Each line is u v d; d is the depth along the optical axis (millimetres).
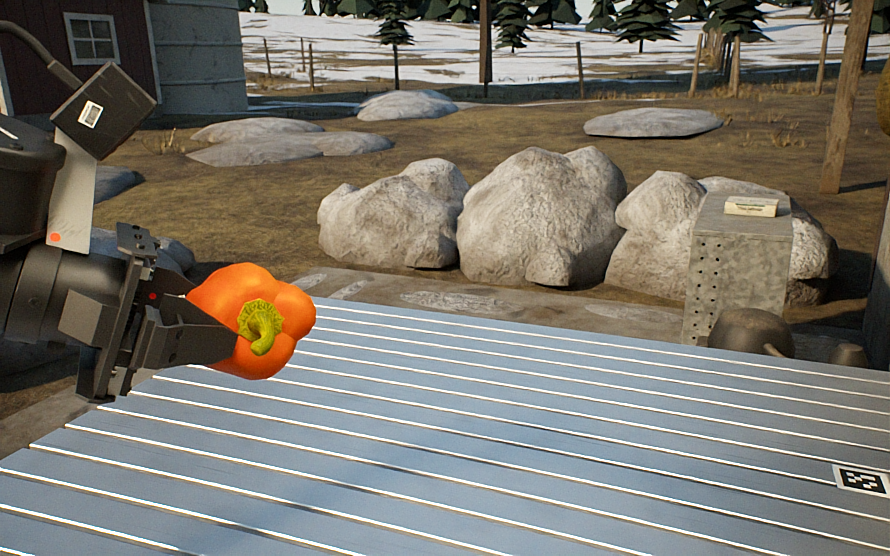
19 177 403
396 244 4826
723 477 924
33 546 823
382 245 4857
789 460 962
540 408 1100
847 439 1014
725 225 2678
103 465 970
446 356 1280
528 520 842
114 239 4061
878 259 3485
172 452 995
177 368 1251
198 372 1234
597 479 919
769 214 2783
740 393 1140
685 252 4164
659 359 1261
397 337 1367
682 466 947
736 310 2491
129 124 423
